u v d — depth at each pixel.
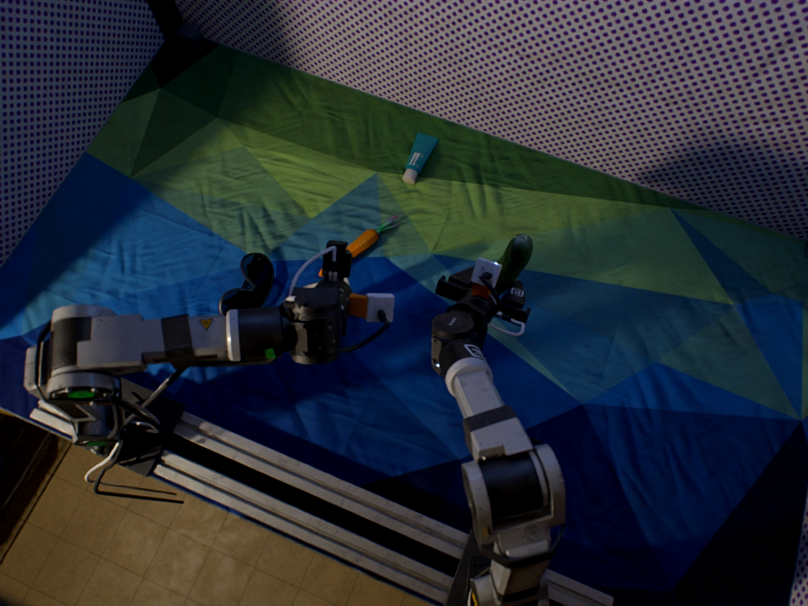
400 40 1.131
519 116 1.189
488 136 1.271
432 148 1.249
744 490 1.013
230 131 1.272
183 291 1.139
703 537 0.986
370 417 1.055
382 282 1.148
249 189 1.221
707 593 0.956
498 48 1.054
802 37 0.824
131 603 1.765
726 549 0.980
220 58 1.343
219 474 0.980
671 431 1.048
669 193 1.219
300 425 1.049
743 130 1.005
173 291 1.139
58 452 1.921
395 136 1.270
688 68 0.939
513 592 0.698
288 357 1.093
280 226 1.191
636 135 1.111
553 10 0.942
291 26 1.215
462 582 0.918
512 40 1.026
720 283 1.151
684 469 1.025
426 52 1.132
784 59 0.863
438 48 1.111
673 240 1.184
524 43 1.022
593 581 0.961
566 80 1.059
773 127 0.976
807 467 1.027
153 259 1.163
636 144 1.132
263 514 0.958
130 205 1.206
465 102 1.215
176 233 1.184
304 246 1.175
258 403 1.063
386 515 0.965
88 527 1.840
